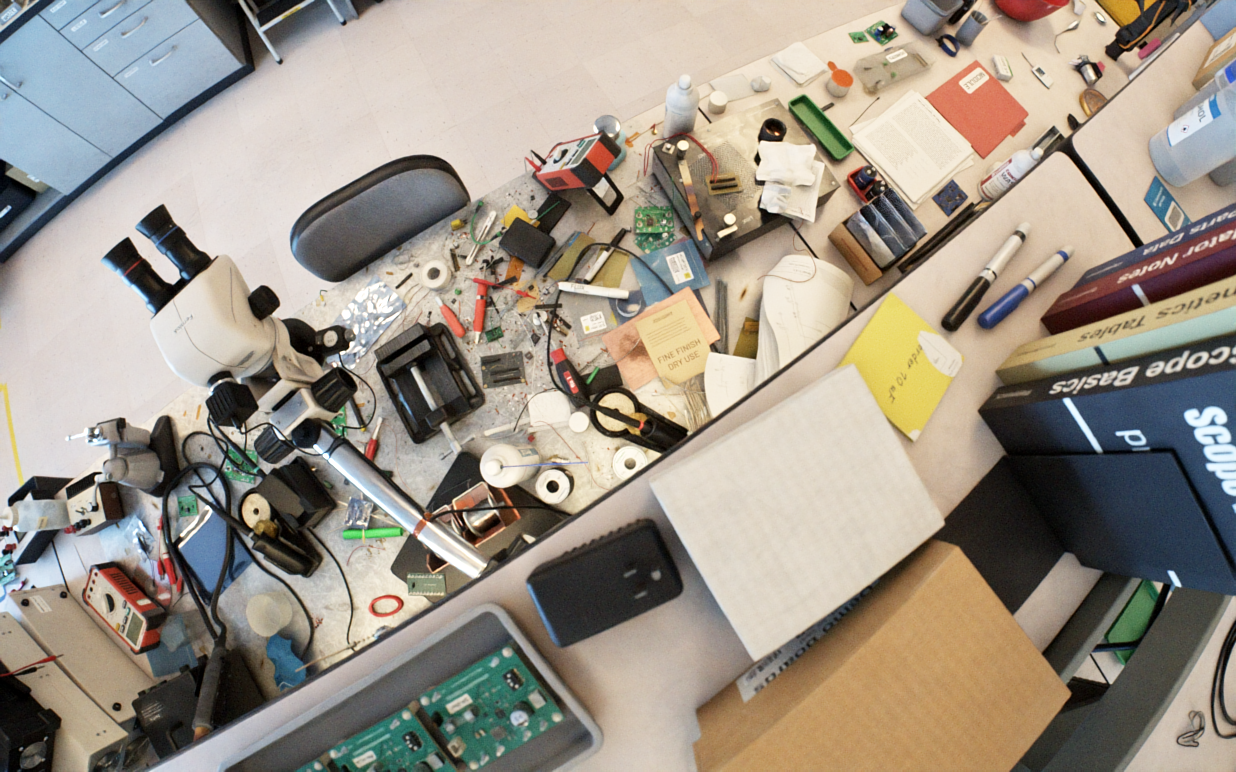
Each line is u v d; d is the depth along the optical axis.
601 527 0.276
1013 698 0.205
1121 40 1.376
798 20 2.319
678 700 0.249
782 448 0.248
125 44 1.210
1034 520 0.311
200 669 0.497
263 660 0.607
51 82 1.046
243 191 1.641
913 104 1.183
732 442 0.245
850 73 1.190
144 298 0.422
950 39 1.296
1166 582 0.232
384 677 0.221
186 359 0.421
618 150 0.848
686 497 0.234
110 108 1.323
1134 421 0.212
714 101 1.056
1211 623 0.279
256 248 1.585
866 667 0.204
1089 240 0.401
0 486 1.024
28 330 1.250
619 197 0.977
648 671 0.252
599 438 0.844
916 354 0.336
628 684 0.248
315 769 0.183
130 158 1.580
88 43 1.084
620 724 0.239
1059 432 0.267
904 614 0.215
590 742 0.220
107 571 0.548
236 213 1.609
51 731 0.294
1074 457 0.258
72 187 1.378
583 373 0.874
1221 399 0.162
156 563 0.609
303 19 1.937
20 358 1.207
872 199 0.990
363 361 0.814
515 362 0.858
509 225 0.933
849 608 0.252
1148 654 0.303
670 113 0.932
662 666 0.254
